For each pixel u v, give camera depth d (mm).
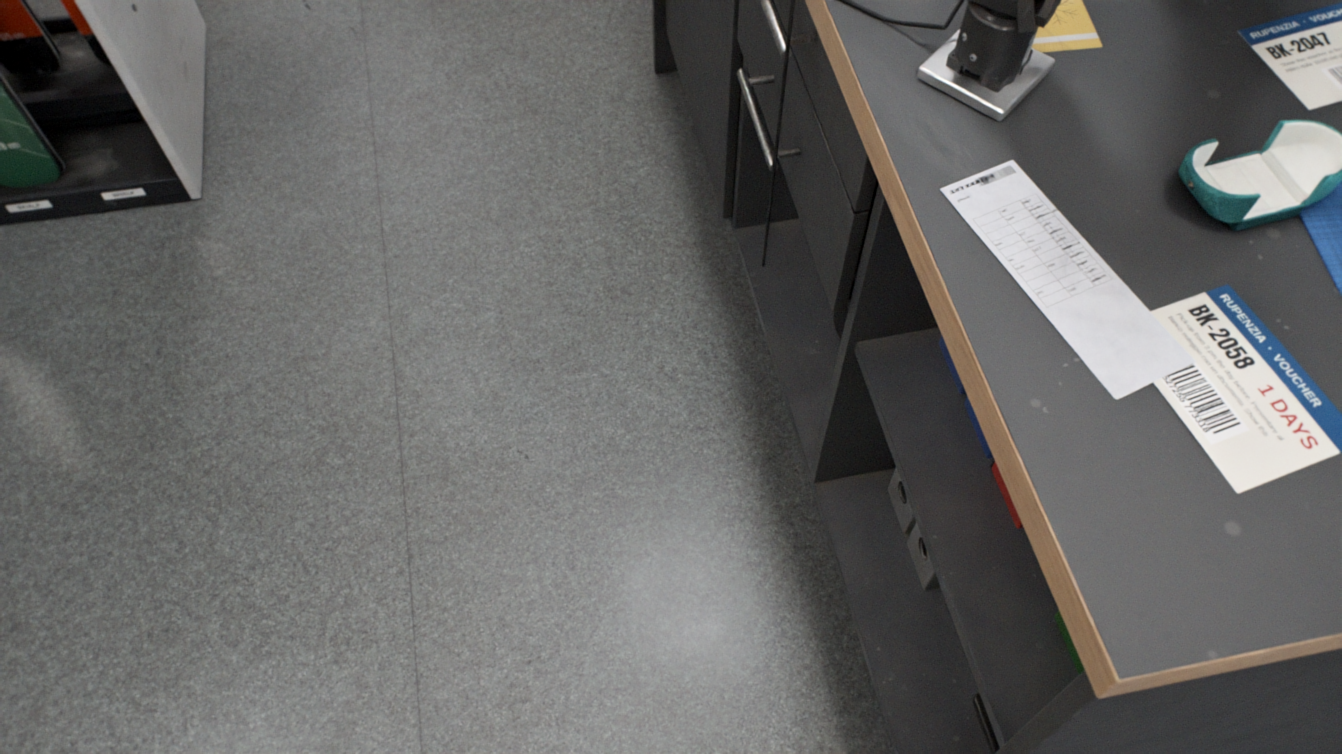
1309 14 948
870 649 1432
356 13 2265
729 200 1797
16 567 1594
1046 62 900
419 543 1617
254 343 1812
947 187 839
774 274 1777
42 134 1886
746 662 1522
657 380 1780
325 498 1657
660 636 1541
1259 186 824
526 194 2001
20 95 1976
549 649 1530
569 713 1482
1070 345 760
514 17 2266
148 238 1931
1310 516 690
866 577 1487
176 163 1899
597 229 1957
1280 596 660
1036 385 741
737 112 1631
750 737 1467
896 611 1461
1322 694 852
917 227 824
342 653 1527
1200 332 765
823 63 1099
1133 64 917
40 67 2097
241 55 2190
